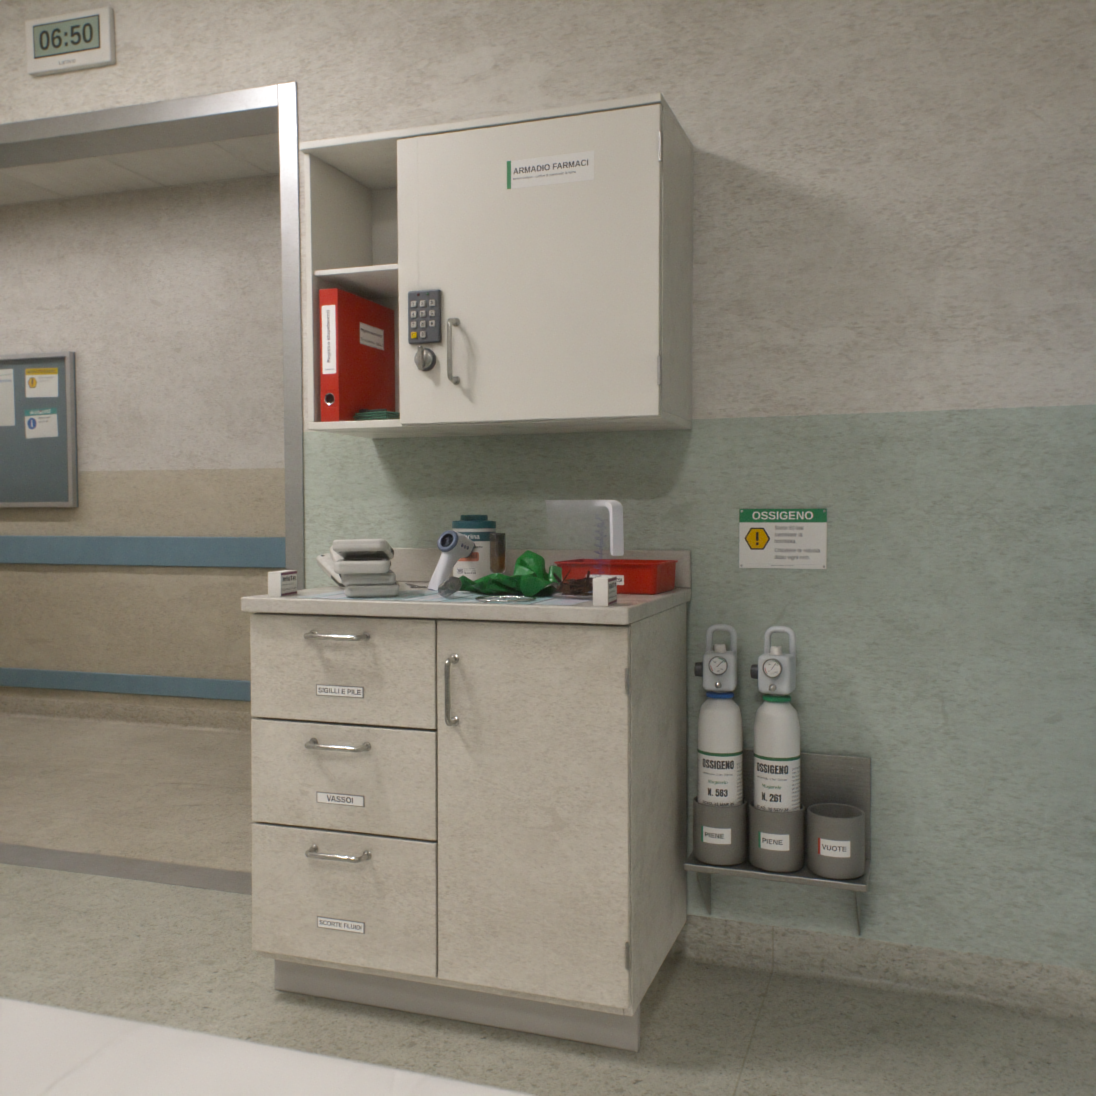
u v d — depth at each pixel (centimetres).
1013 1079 202.3
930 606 234.4
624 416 222.4
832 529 240.9
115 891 302.0
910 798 237.3
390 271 245.1
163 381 527.2
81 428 545.1
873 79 234.9
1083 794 225.7
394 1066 205.8
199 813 379.0
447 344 231.1
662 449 253.6
